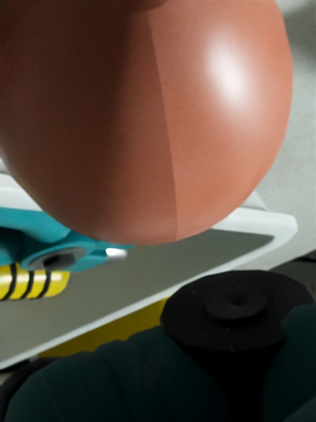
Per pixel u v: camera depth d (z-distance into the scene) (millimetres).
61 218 191
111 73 160
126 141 167
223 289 96
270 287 96
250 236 371
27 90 169
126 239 192
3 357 437
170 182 174
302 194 435
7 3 173
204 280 99
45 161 176
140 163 170
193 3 158
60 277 374
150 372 89
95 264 357
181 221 186
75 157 172
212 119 168
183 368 89
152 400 87
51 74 164
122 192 176
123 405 87
